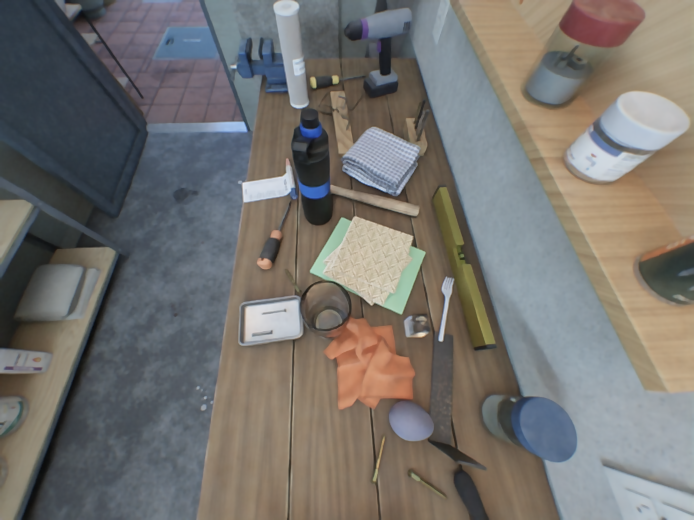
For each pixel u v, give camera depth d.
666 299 0.213
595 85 0.322
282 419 0.460
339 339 0.515
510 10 0.444
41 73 1.300
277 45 1.502
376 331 0.530
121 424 1.200
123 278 1.514
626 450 0.315
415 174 0.723
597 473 0.352
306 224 0.643
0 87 1.128
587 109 0.329
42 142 1.282
